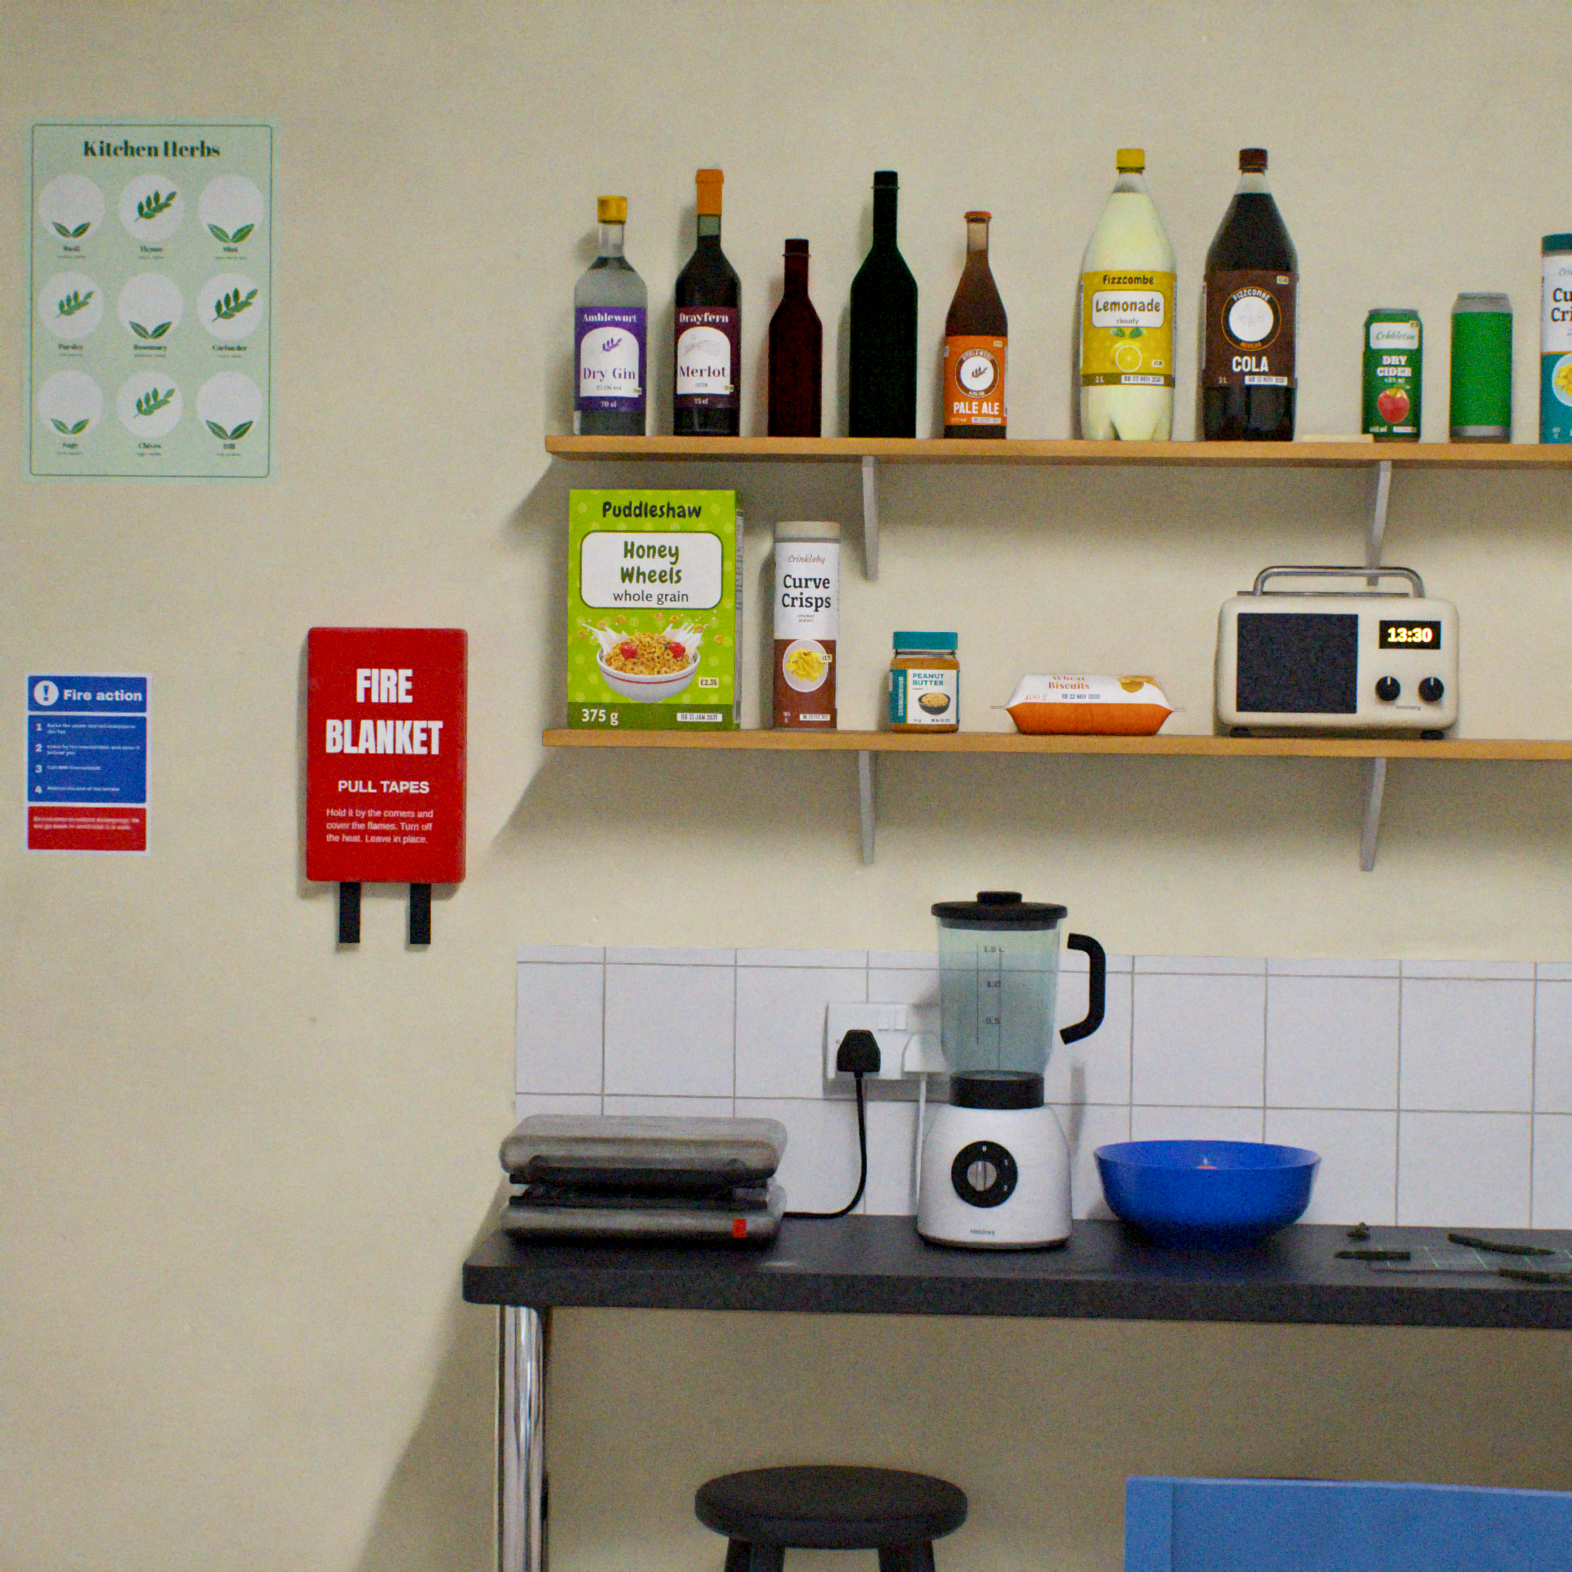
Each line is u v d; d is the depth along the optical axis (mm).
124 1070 4611
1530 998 4496
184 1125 4609
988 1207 4267
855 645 4541
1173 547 4514
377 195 4559
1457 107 4478
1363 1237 4394
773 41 4525
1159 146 4500
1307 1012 4513
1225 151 4496
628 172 4540
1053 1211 4293
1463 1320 4073
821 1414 4572
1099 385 4375
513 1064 4582
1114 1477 4552
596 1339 4586
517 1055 4573
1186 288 4504
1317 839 4514
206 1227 4611
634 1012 4563
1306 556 4505
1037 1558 4561
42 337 4588
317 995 4594
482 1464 4599
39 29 4578
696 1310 4532
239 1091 4603
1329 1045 4513
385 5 4552
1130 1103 4529
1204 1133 4525
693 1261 4187
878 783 4544
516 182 4549
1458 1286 4083
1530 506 4487
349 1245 4601
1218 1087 4522
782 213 4530
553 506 4558
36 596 4600
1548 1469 4520
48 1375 4628
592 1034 4566
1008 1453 4559
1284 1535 2960
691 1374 4580
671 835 4561
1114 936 4532
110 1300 4621
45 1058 4617
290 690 4584
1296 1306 4083
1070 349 4514
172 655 4592
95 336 4584
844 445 4334
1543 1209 4503
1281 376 4361
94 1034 4612
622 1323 4583
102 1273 4620
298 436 4574
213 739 4592
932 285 4522
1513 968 4497
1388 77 4481
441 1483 4603
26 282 4587
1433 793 4504
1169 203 4502
